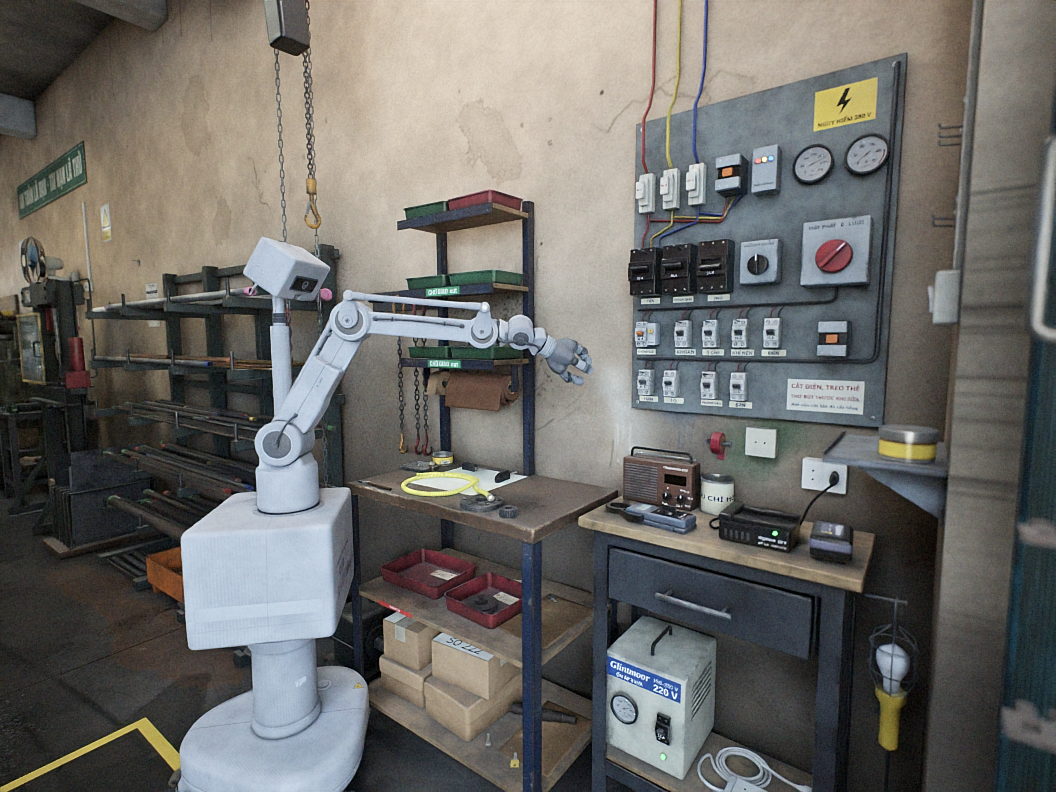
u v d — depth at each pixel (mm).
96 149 4115
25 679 2092
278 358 1555
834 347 1190
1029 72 721
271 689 1403
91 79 4055
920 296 1171
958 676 819
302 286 1537
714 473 1471
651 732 1358
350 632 1987
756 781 1326
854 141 1183
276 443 1354
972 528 794
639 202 1472
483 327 1363
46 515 3693
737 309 1381
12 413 4229
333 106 2341
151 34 3371
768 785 1322
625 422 1620
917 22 1137
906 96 1158
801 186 1272
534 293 1783
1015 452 759
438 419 2106
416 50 2016
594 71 1589
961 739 823
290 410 1381
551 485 1673
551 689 1797
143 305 2628
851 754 1325
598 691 1414
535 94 1718
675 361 1491
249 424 2465
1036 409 718
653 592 1276
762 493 1400
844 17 1213
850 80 1199
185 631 2429
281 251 1451
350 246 2350
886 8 1167
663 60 1464
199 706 1930
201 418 2620
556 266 1723
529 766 1346
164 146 3393
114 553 3201
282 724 1416
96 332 4466
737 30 1347
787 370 1322
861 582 1006
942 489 859
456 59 1903
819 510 1323
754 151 1281
